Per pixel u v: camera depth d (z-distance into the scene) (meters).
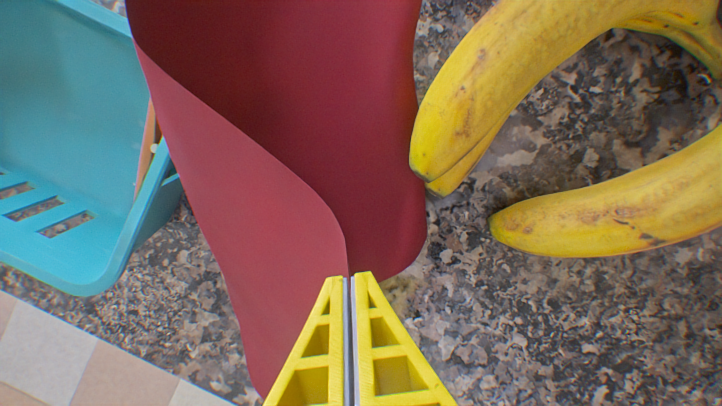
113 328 0.356
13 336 1.337
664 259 0.330
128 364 1.329
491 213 0.333
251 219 0.201
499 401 0.347
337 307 0.139
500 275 0.337
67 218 0.314
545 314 0.339
